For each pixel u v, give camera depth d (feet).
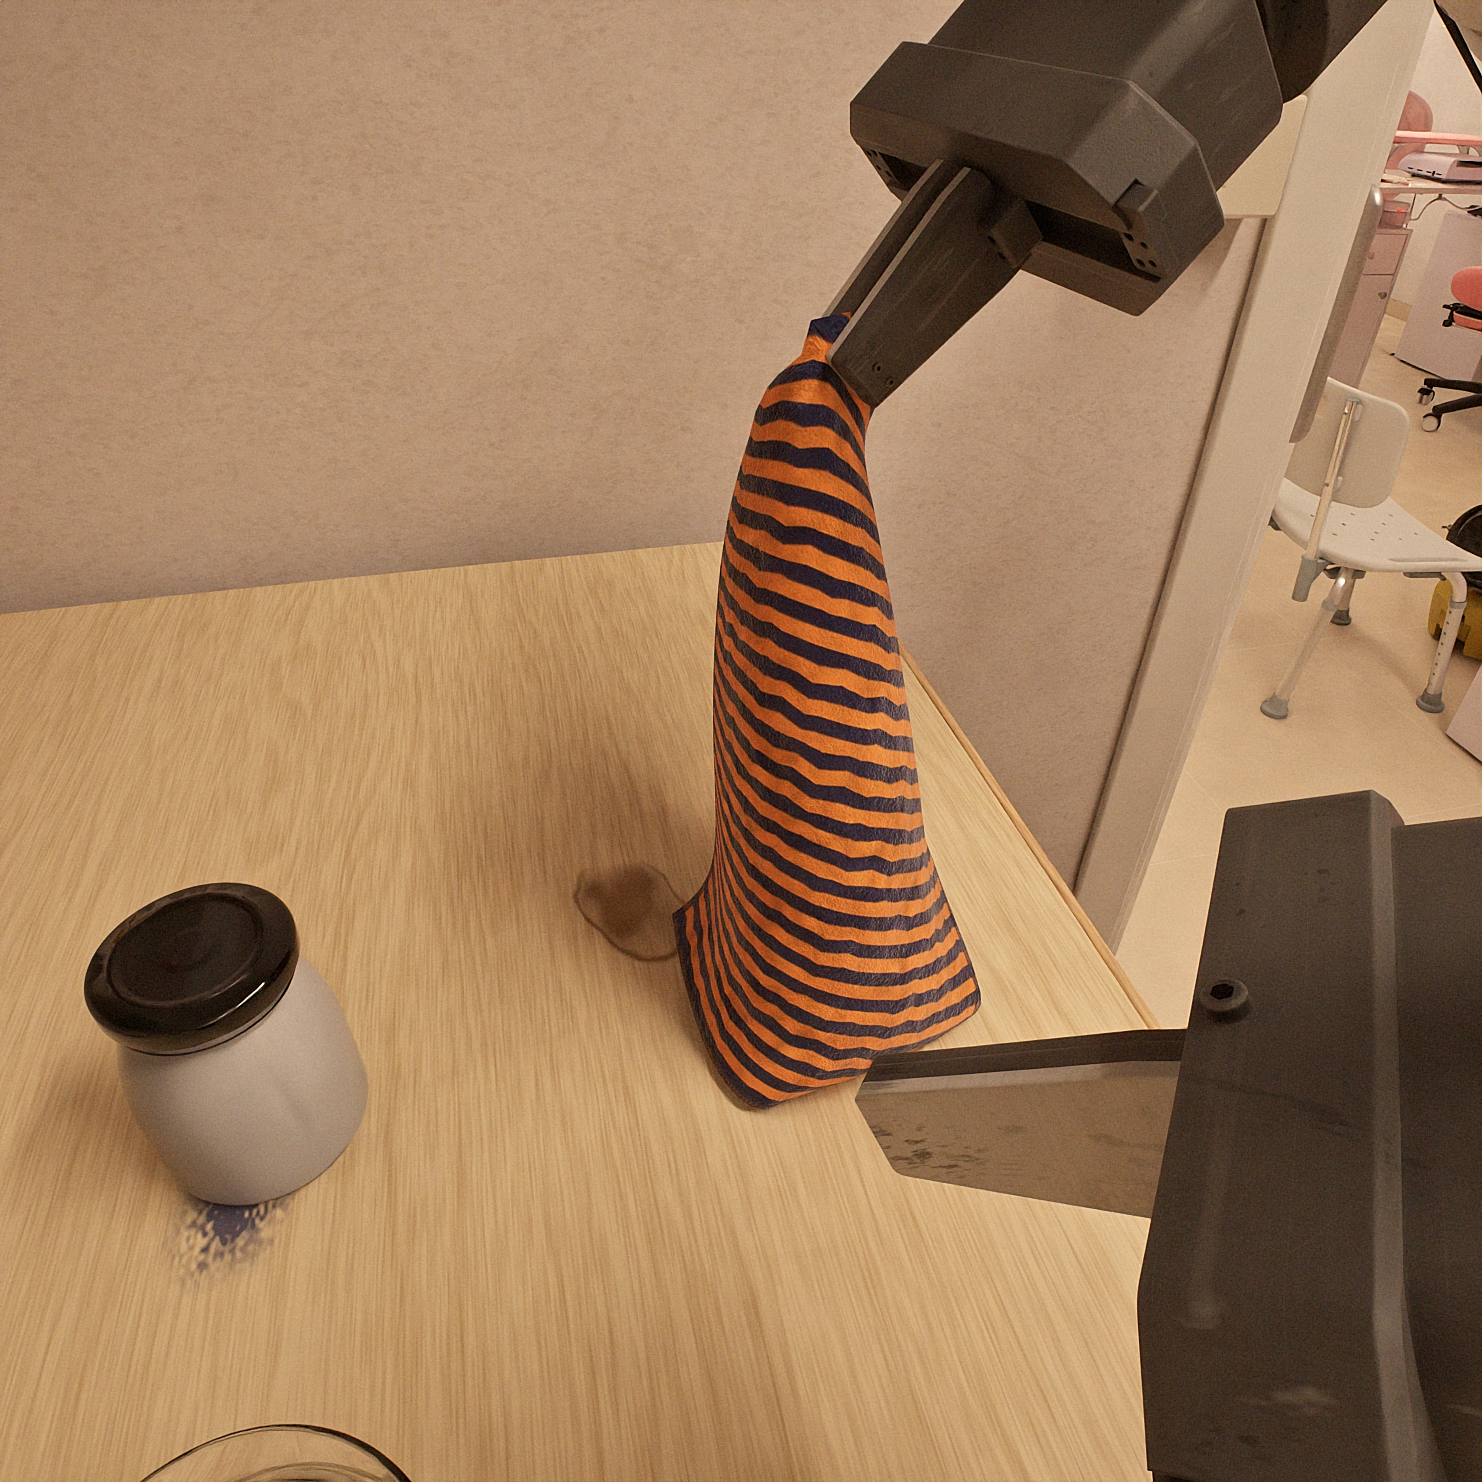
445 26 1.781
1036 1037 1.270
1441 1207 0.313
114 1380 0.926
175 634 2.024
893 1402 0.931
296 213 1.902
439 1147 1.136
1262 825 0.515
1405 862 0.455
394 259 1.992
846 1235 1.062
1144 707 3.206
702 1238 1.058
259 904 1.017
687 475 2.418
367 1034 1.258
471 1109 1.176
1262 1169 0.347
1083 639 3.025
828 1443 0.902
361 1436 0.897
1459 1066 0.353
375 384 2.126
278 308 1.993
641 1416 0.918
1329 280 2.456
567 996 1.313
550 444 2.294
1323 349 2.692
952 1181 0.564
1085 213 0.761
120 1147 1.122
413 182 1.919
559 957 1.365
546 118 1.908
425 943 1.381
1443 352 13.449
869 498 0.971
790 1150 1.142
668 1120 1.170
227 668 1.925
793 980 1.107
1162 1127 0.467
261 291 1.967
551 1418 0.915
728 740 1.131
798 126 2.019
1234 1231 0.331
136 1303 0.985
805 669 0.987
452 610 2.114
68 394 1.989
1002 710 3.120
